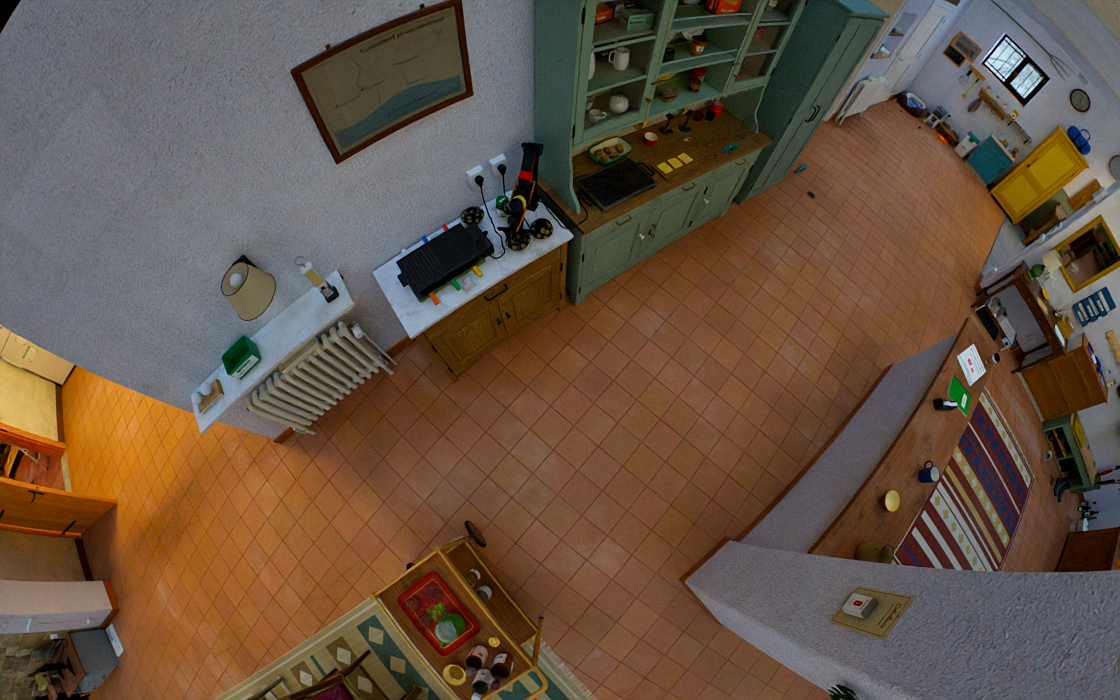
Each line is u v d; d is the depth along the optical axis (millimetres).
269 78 718
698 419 2698
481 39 1137
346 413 2401
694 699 2140
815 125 2680
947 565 2591
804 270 3203
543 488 2446
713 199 2790
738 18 1439
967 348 2028
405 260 1734
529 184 1695
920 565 2568
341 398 2268
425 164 1514
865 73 3374
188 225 843
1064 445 2979
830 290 3184
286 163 1015
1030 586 521
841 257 3325
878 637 822
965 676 496
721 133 2344
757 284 3086
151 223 701
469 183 1782
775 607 1367
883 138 4201
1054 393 2931
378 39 875
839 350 3017
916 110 4570
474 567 2039
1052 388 2938
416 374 2544
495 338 2455
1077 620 340
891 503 1647
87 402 1889
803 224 3371
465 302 1834
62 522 1182
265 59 656
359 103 1039
